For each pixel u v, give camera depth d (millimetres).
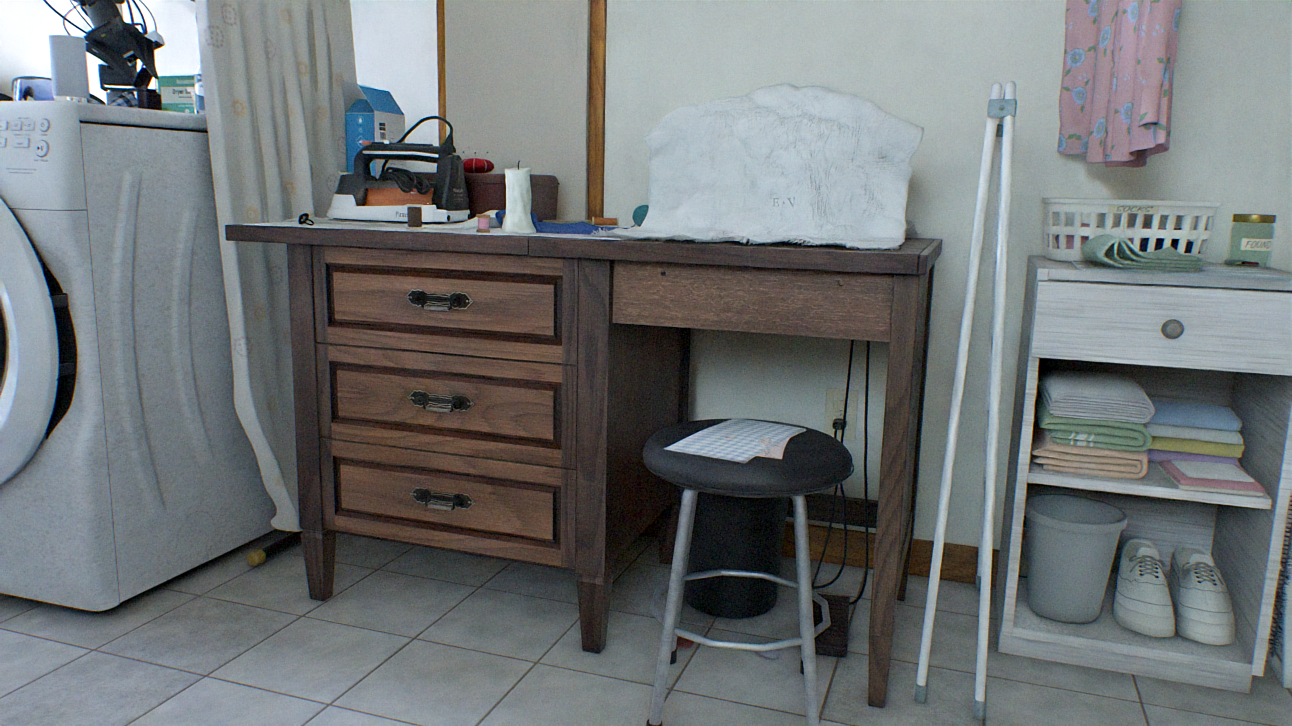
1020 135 1935
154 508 1923
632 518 1863
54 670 1659
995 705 1612
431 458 1795
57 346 1708
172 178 1905
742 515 1852
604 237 1640
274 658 1714
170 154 1895
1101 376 1813
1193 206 1699
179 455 1980
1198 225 1708
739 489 1367
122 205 1796
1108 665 1737
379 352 1794
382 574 2091
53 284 1742
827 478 1399
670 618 1470
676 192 1814
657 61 2154
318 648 1754
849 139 1689
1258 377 1710
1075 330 1591
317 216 2211
